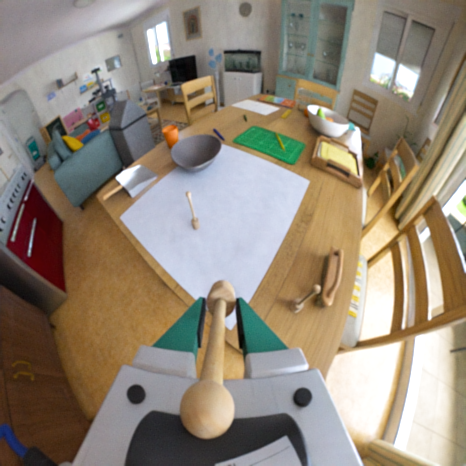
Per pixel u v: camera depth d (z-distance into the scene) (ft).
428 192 2.389
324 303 0.878
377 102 4.348
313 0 2.819
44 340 2.064
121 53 10.488
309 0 2.910
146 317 3.289
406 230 1.300
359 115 5.518
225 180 1.757
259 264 1.199
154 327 3.166
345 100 5.603
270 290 1.085
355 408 1.702
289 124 2.631
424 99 2.475
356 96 5.067
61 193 6.693
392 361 1.951
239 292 1.095
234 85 8.117
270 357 0.191
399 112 3.804
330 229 1.319
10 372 0.795
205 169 1.900
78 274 3.920
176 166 1.998
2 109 5.198
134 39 10.084
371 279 3.224
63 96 8.338
